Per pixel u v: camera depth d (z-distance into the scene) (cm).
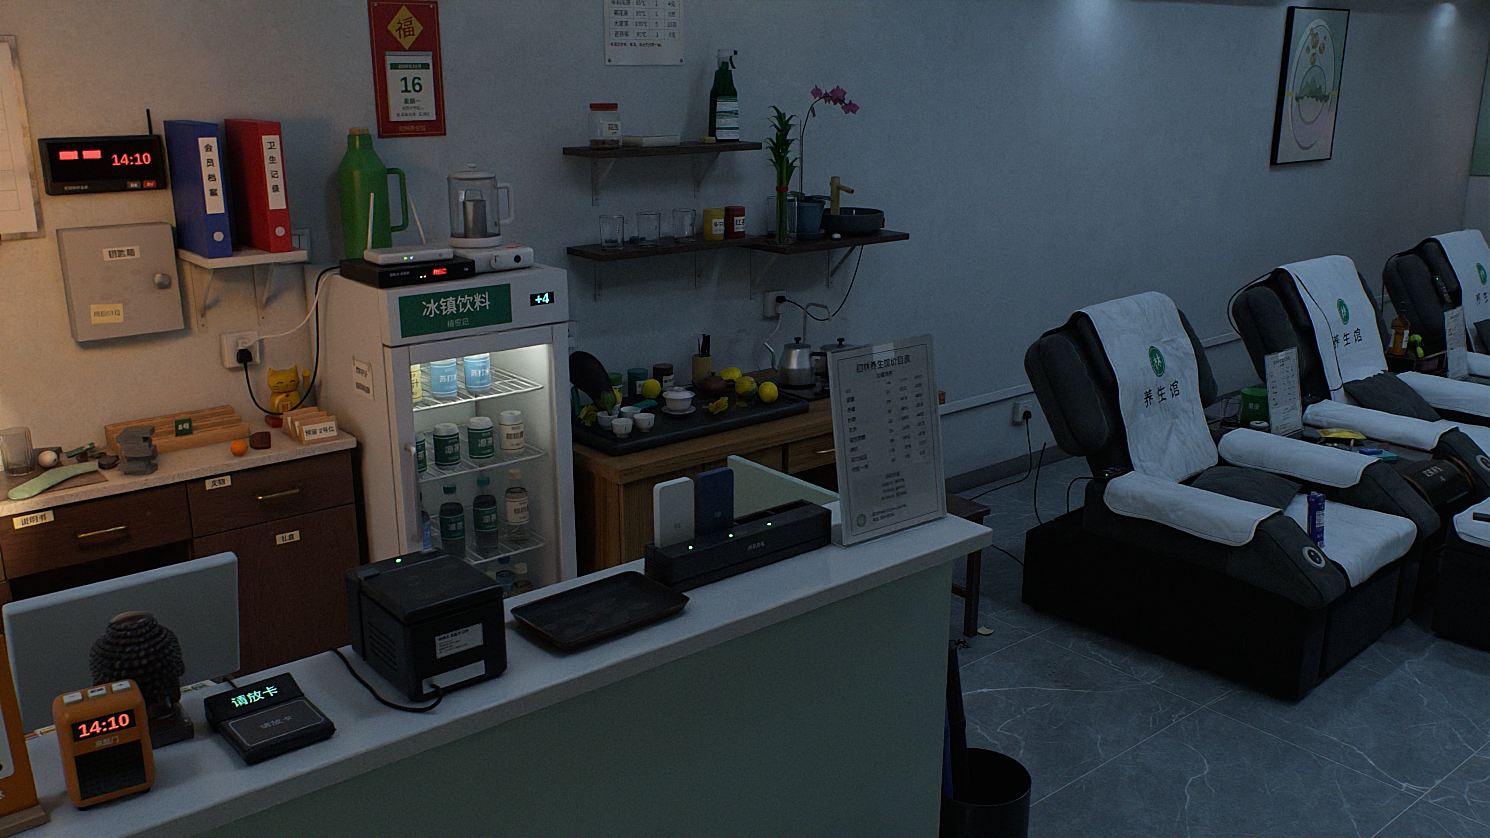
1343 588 351.2
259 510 308.2
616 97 385.8
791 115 400.3
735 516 250.4
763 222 434.3
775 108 400.8
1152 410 412.3
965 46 480.0
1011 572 452.2
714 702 179.8
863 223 428.4
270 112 321.0
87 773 124.8
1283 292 490.2
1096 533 393.8
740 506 248.5
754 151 425.0
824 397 406.6
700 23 399.7
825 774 199.2
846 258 452.2
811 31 429.7
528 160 371.1
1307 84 643.5
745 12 410.1
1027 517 506.7
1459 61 758.8
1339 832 300.2
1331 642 365.8
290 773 132.6
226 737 137.5
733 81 413.0
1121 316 411.4
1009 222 519.4
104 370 308.9
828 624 191.9
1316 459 411.4
